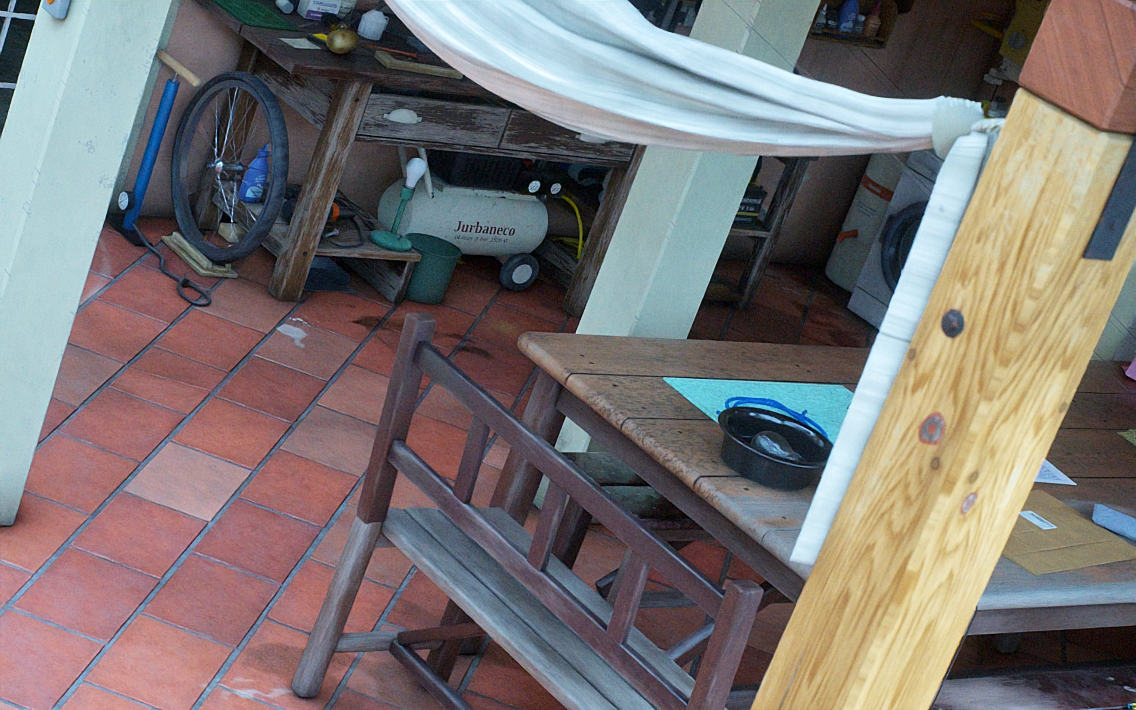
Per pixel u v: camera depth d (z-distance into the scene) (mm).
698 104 3583
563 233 8831
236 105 7763
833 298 9261
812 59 9052
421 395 7223
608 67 3723
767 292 9086
